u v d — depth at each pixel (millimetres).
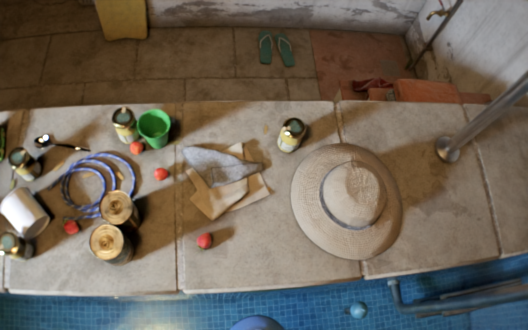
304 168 1084
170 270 942
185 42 2294
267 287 962
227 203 1005
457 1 1839
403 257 1030
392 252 1032
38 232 922
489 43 1695
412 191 1110
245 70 2268
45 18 2251
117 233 840
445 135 1202
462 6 1874
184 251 964
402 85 1492
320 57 2371
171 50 2259
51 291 877
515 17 1480
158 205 1000
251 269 969
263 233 1008
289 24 2415
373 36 2505
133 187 998
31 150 1006
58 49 2171
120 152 1040
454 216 1097
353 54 2418
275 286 964
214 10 2239
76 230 921
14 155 885
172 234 977
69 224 915
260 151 1095
